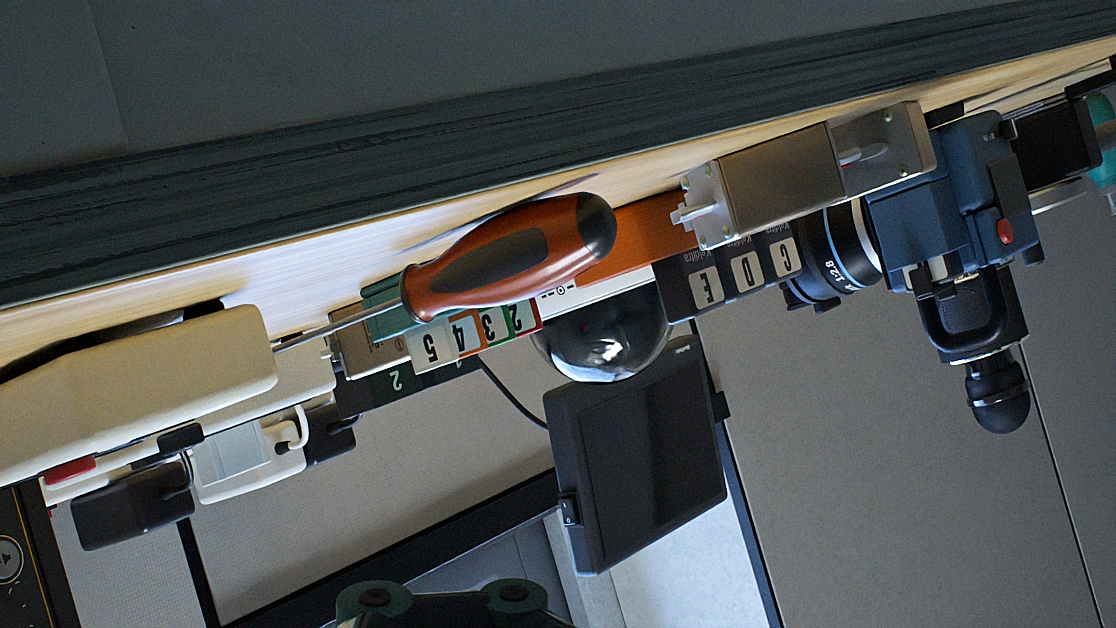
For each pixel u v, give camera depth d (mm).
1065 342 2217
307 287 524
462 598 279
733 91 530
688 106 508
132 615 1026
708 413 1249
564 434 1118
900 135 693
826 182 630
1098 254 2377
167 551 1056
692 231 740
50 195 325
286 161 375
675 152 517
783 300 1694
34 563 572
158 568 1048
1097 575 2127
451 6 451
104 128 345
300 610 1117
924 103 782
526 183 441
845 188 632
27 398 412
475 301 503
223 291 429
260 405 767
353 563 1174
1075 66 1003
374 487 1205
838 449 1710
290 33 402
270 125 391
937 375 1915
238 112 384
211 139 376
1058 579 2037
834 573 1651
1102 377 2287
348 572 1158
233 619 1083
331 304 667
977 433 1959
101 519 944
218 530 1090
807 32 603
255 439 831
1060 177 1067
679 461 1212
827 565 1645
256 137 370
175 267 345
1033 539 2009
